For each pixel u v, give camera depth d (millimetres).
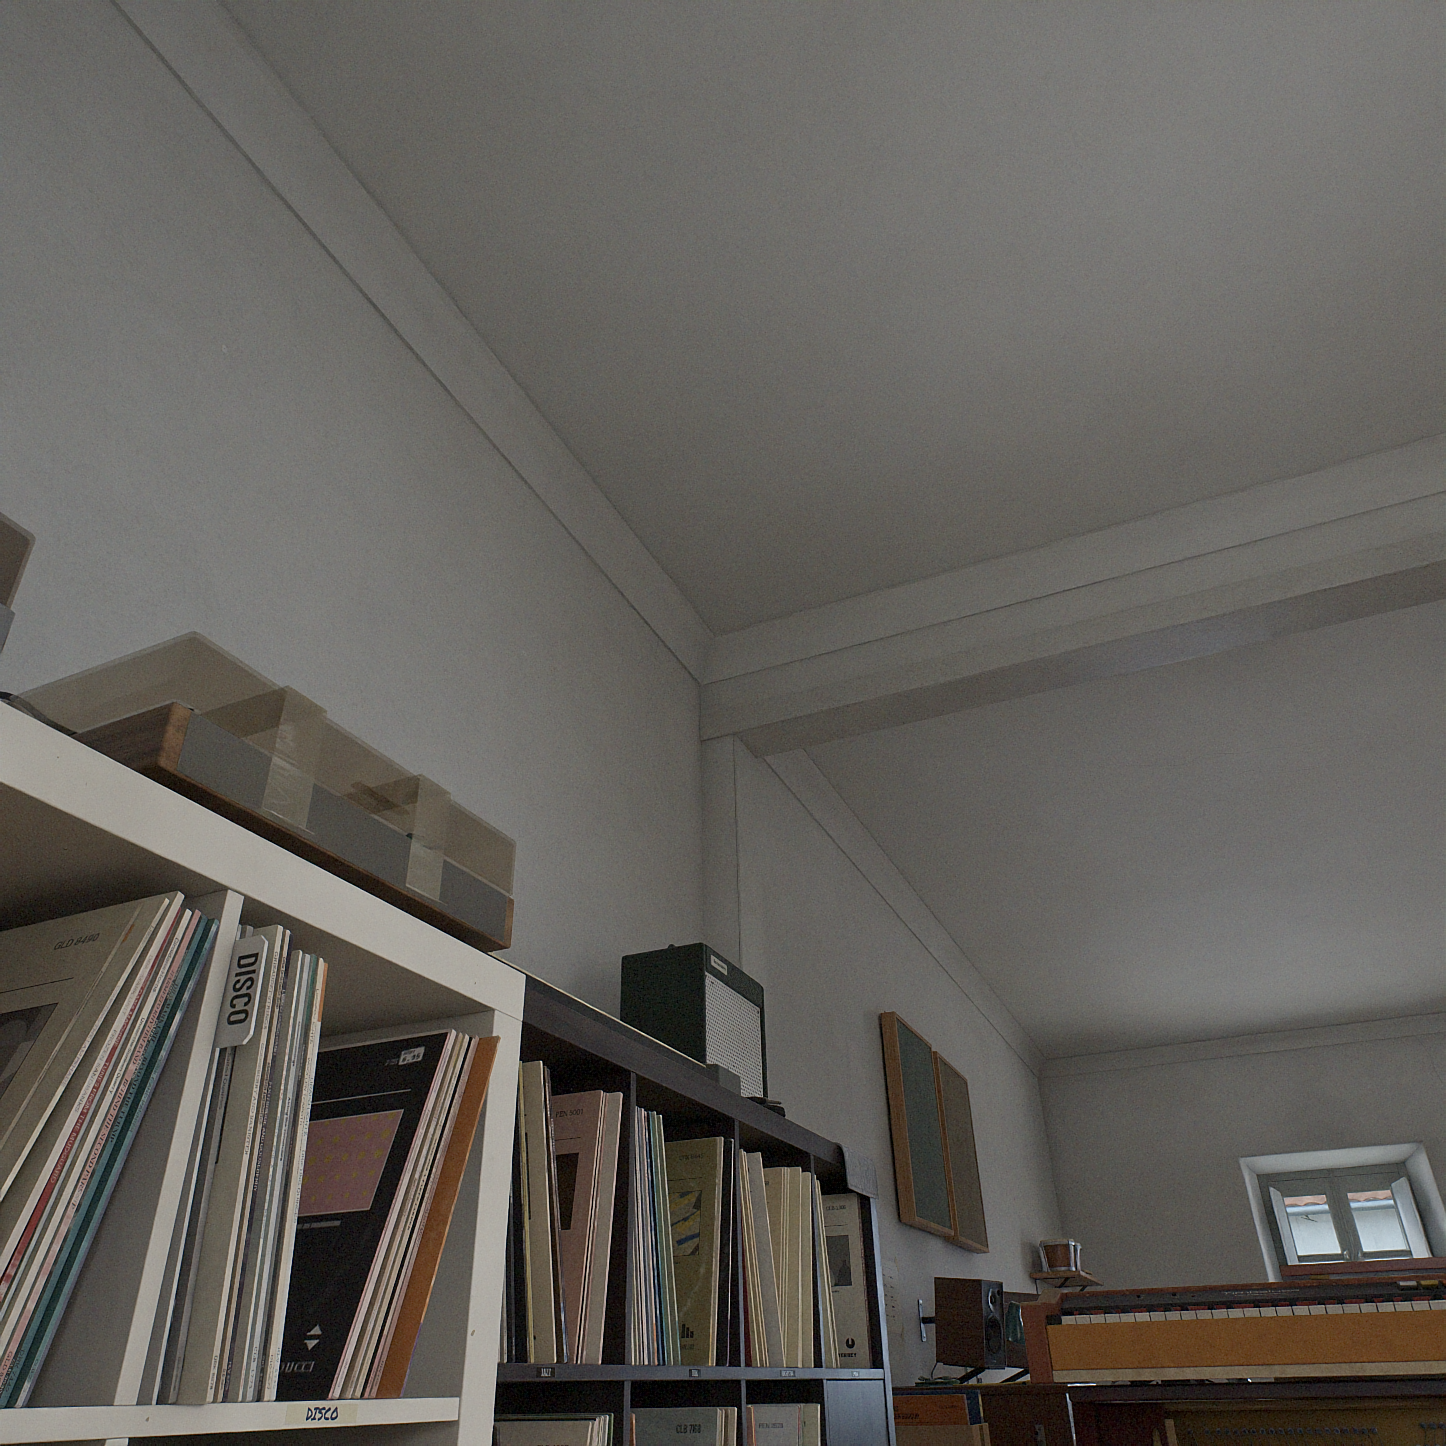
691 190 2039
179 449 1577
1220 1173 6932
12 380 1349
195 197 1729
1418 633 3305
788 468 2661
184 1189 755
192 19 1742
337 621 1814
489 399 2405
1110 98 1908
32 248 1421
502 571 2355
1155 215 2101
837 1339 2196
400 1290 913
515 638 2342
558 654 2506
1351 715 3708
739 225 2102
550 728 2394
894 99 1902
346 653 1817
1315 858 4728
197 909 845
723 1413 1567
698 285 2215
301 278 1935
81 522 1395
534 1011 1327
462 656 2137
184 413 1602
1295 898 5119
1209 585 2770
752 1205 1817
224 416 1678
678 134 1948
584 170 2002
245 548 1655
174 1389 709
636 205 2063
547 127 1932
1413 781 4130
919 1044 4510
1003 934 5456
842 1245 2273
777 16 1783
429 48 1815
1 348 1345
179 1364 717
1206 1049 7261
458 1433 934
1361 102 1922
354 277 2072
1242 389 2475
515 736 2252
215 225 1757
